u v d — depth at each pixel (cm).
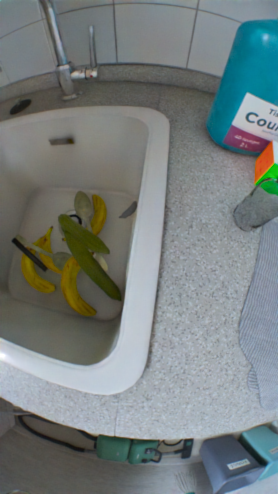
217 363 16.2
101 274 36.9
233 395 14.9
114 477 48.5
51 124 26.4
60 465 49.1
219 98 17.7
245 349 16.1
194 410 14.6
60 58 18.1
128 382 15.1
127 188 44.8
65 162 37.0
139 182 38.1
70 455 62.5
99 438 63.7
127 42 19.7
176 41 18.4
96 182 43.9
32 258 39.3
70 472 45.1
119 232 44.4
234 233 20.0
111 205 46.3
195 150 23.3
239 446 57.9
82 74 22.0
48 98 28.1
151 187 20.6
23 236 44.0
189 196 21.2
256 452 46.5
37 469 37.3
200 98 27.7
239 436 73.5
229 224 20.3
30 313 30.5
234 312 17.7
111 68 25.8
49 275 41.4
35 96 28.9
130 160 35.0
